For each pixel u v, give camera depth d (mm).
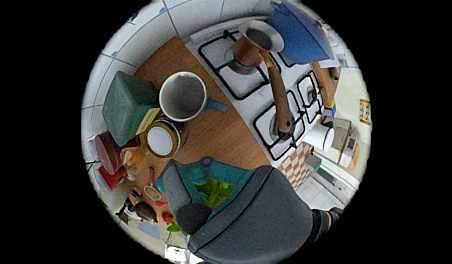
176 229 91
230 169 84
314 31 58
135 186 225
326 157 1151
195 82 174
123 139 86
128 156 144
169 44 158
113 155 87
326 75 262
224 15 152
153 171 216
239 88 268
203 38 200
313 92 292
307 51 133
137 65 142
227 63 208
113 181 102
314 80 308
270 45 150
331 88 288
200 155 243
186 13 88
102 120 114
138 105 86
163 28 97
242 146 256
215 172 85
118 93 68
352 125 633
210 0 66
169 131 132
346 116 783
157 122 125
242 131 246
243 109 284
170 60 174
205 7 90
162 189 63
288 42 153
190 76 133
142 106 97
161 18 61
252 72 259
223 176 81
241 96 275
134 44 73
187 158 239
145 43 100
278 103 141
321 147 809
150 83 163
